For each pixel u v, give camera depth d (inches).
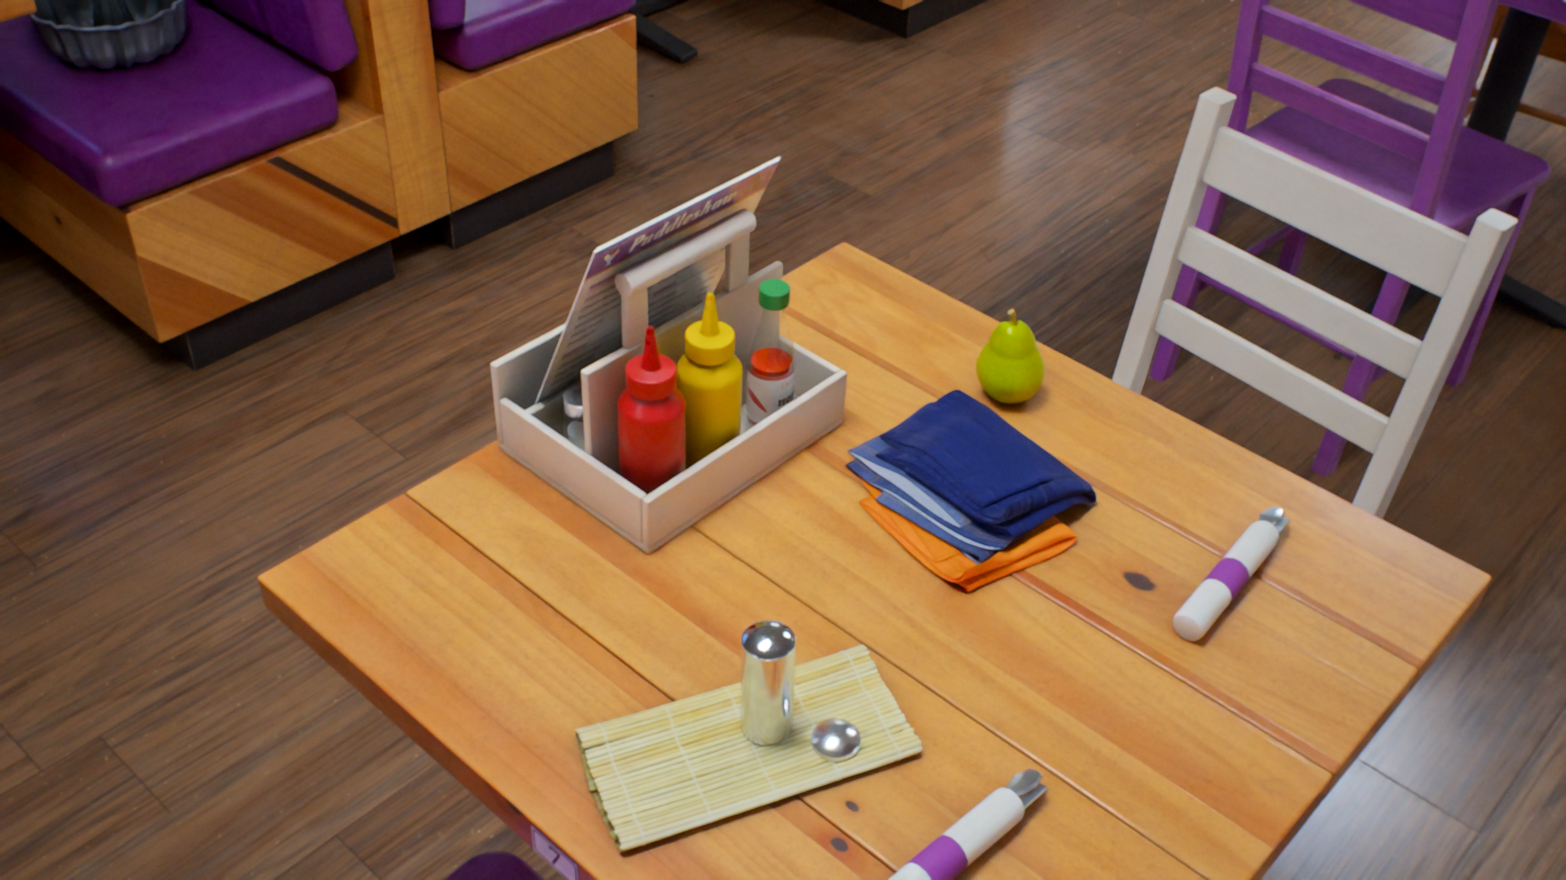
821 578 51.69
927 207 127.61
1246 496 55.91
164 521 94.56
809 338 62.38
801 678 47.64
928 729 46.83
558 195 125.35
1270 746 46.89
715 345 51.38
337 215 108.20
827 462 56.51
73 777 79.49
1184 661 49.46
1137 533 54.11
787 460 56.38
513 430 54.74
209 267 102.15
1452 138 87.29
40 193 104.87
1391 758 84.22
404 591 50.39
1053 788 45.30
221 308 104.41
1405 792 82.45
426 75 108.44
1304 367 112.27
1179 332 74.10
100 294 105.81
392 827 77.95
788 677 44.04
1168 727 47.30
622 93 124.31
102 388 104.39
